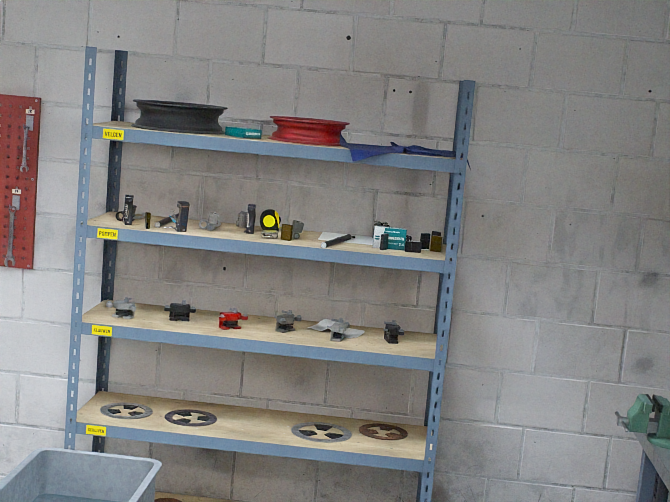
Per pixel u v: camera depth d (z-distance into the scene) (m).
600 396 4.166
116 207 4.198
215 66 4.100
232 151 3.736
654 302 4.100
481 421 4.220
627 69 3.988
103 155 4.180
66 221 4.227
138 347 4.277
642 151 4.025
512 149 4.060
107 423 3.924
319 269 4.178
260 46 4.077
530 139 4.050
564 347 4.150
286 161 4.130
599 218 4.072
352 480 4.288
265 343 3.823
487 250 4.120
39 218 4.234
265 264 4.192
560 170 4.057
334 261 3.763
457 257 4.132
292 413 4.232
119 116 4.154
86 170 3.780
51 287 4.269
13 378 4.334
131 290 4.247
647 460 3.167
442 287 3.744
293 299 4.203
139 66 4.121
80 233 3.813
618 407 4.167
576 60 3.997
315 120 4.018
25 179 4.193
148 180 4.180
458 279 4.144
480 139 4.063
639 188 4.045
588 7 3.967
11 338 4.311
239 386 4.272
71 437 3.922
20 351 4.316
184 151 4.154
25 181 4.194
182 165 4.162
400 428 4.152
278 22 4.059
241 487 4.327
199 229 3.934
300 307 4.205
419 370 4.205
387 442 3.990
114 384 4.311
